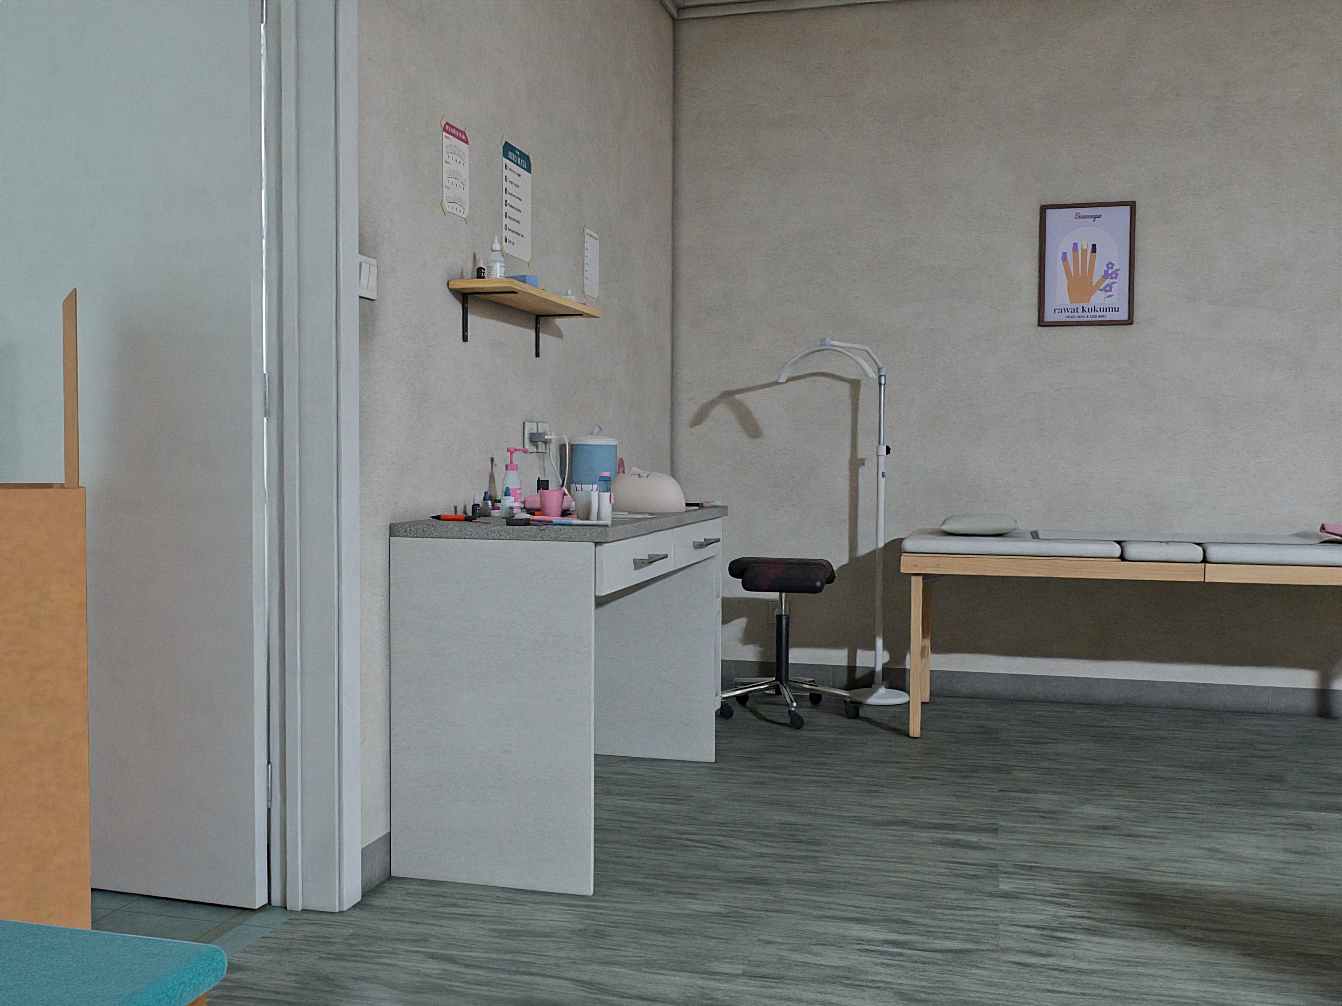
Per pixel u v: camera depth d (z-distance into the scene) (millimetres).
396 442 2745
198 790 2549
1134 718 4436
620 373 4371
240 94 2462
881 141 4818
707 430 5036
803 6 4856
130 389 2562
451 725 2696
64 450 2514
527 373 3505
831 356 4898
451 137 2992
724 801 3348
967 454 4779
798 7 4861
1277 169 4467
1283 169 4462
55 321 2610
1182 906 2587
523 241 3456
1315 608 4487
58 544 2211
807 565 4346
